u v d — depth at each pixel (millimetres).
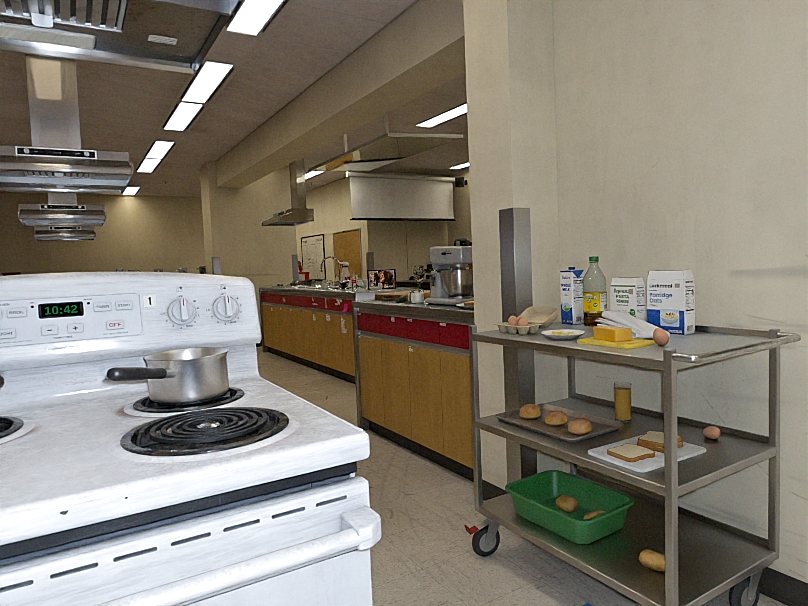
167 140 6660
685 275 1870
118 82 4583
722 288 1924
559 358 2576
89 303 1088
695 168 1978
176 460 721
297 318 6626
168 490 672
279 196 8599
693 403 2044
